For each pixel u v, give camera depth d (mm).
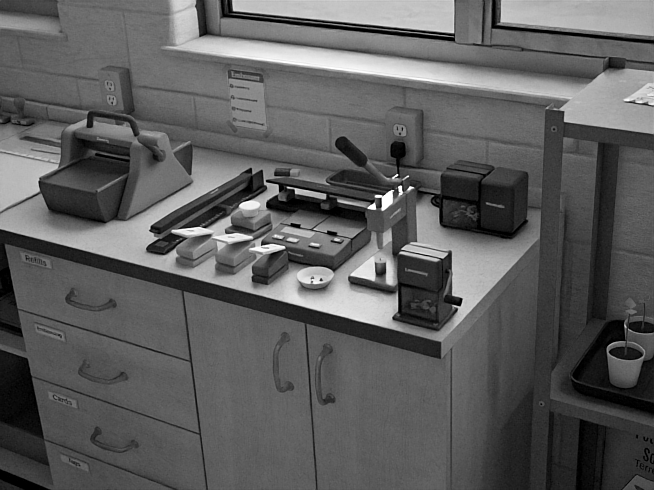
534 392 2052
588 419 2015
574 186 2232
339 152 2514
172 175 2401
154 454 2370
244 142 2604
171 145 2485
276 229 2135
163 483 2396
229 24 2695
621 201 2190
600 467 2488
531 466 2129
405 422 1937
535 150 2247
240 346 2083
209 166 2567
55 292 2321
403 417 1934
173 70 2681
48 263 2290
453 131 2331
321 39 2569
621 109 1838
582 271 2304
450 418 1903
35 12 3038
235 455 2225
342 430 2030
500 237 2138
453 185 2143
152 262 2112
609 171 2153
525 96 2188
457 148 2343
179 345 2177
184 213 2185
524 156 2265
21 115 2904
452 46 2394
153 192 2354
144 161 2308
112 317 2253
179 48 2632
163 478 2389
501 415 2138
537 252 2138
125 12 2689
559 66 2281
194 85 2665
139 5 2654
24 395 2963
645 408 1982
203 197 2255
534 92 2190
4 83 3032
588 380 2084
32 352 2456
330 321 1898
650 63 2181
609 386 2062
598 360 2147
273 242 2094
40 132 2849
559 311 2349
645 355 2125
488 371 2021
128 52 2741
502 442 2177
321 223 2142
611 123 1778
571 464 2529
